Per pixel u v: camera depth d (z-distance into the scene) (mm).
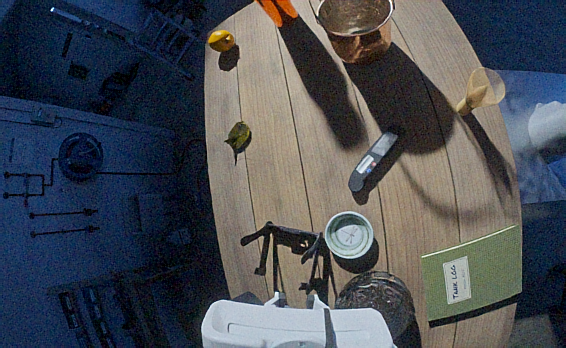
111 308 1037
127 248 1351
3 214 469
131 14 1480
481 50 780
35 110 701
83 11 940
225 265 518
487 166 255
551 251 537
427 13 291
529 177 310
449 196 290
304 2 430
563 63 436
